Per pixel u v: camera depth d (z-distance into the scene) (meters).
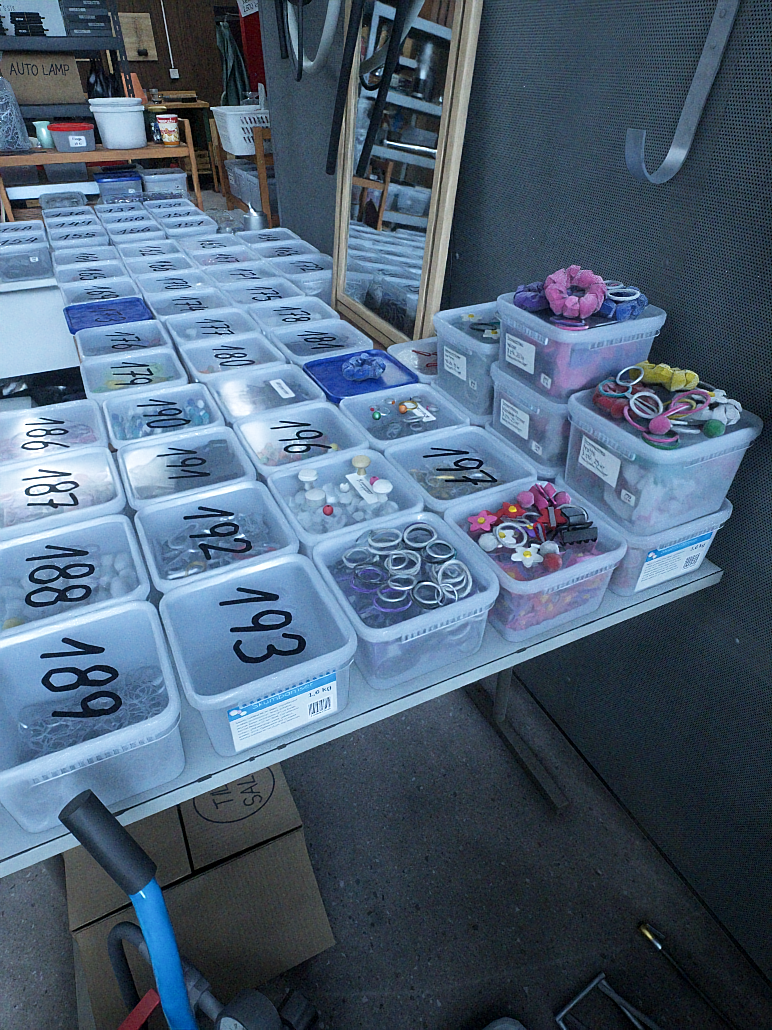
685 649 1.155
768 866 1.117
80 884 0.954
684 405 0.836
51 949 1.255
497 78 1.210
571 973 1.216
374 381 1.312
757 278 0.858
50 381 3.061
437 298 1.454
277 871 0.997
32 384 3.035
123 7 6.903
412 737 1.623
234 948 0.951
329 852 1.395
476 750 1.592
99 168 3.335
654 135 0.942
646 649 1.250
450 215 1.363
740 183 0.846
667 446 0.817
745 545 0.983
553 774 1.540
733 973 1.217
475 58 1.252
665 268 0.981
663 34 0.891
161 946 0.581
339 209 1.812
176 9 7.097
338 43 1.728
